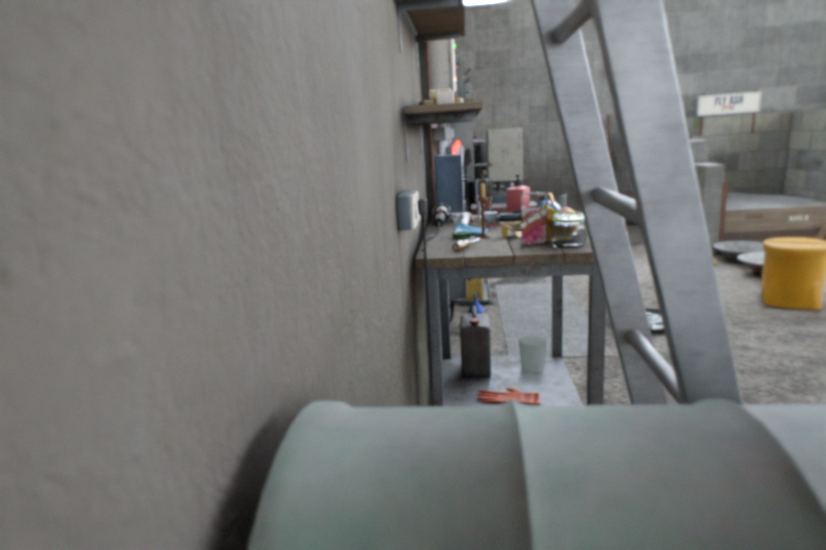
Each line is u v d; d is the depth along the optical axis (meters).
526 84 6.434
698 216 0.630
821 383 2.575
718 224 4.972
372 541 0.369
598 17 0.590
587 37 6.251
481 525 0.370
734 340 3.117
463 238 1.977
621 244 1.020
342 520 0.382
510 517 0.371
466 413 0.480
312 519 0.384
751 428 0.421
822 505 0.354
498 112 6.540
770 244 3.584
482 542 0.362
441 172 2.541
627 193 6.633
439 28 2.114
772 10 6.020
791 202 5.708
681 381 0.681
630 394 1.093
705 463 0.393
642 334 1.059
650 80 0.599
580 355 3.029
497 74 6.436
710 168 4.860
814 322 3.312
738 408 0.452
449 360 2.624
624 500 0.373
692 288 0.651
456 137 4.385
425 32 2.178
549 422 0.453
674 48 6.197
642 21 0.586
